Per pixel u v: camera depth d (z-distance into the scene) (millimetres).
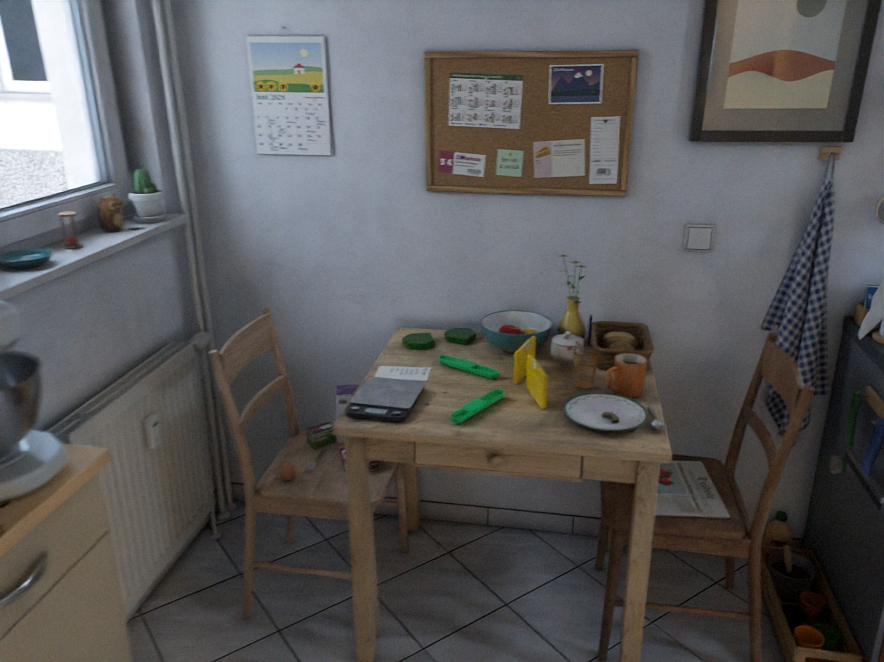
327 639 2178
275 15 2205
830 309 2227
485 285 2381
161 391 2166
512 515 2651
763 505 1872
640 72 2091
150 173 2292
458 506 2677
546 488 2599
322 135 2294
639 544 1806
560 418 1850
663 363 2371
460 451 1816
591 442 1738
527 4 2080
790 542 2416
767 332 2281
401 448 1843
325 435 2315
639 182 2192
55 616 1346
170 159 2341
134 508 2068
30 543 1270
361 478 1877
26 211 1864
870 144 2058
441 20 2132
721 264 2234
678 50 2056
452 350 2266
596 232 2263
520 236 2307
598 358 2116
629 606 1872
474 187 2263
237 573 2450
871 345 2021
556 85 2128
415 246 2376
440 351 2259
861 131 2051
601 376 2085
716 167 2143
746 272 2230
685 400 2401
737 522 1952
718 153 2129
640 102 2117
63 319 1891
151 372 2120
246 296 2539
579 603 2314
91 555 1435
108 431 1937
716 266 2238
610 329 2300
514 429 1797
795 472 2422
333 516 2086
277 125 2308
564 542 2594
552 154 2195
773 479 1843
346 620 2248
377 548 2565
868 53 1964
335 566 2479
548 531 2651
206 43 2268
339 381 2592
